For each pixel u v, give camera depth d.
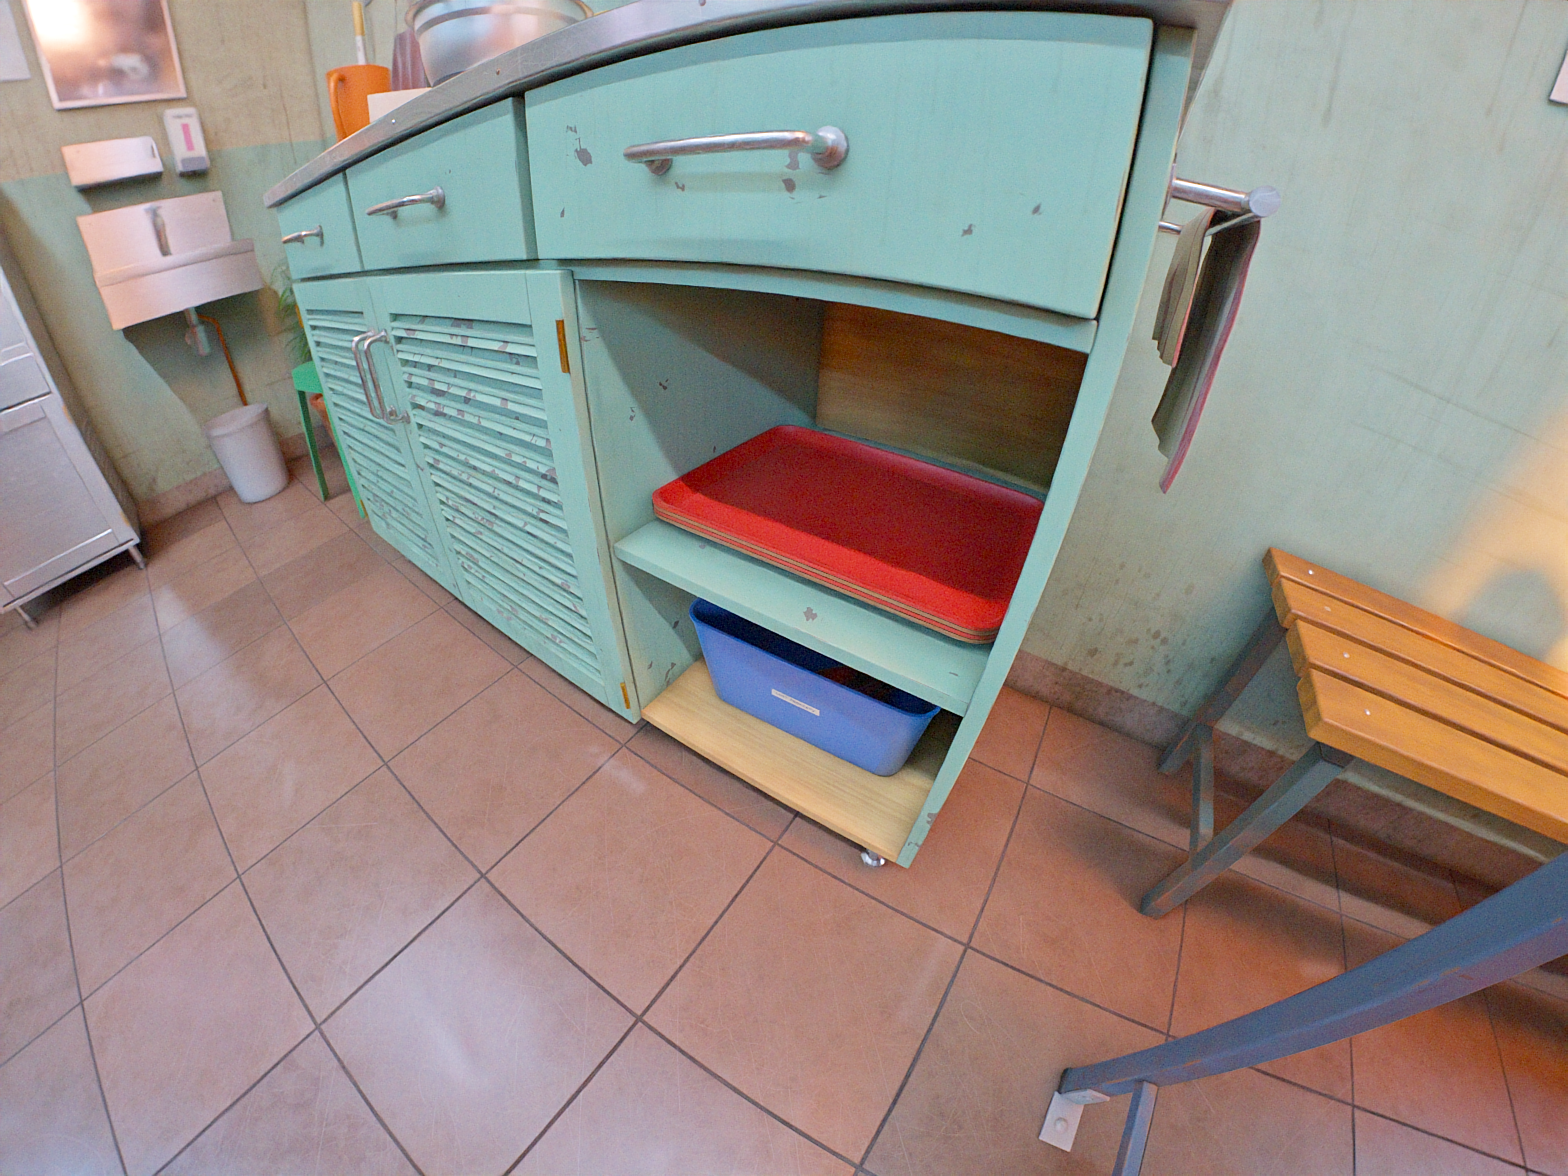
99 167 0.798
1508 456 0.368
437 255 0.493
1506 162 0.257
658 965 0.578
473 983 0.528
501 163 0.381
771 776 0.698
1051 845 0.718
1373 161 0.338
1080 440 0.282
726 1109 0.447
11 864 0.453
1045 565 0.332
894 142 0.236
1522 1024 0.352
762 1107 0.450
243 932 0.505
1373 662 0.412
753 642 0.892
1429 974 0.152
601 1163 0.388
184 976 0.434
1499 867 0.513
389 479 0.917
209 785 0.671
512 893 0.633
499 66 0.314
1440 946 0.154
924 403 0.798
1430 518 0.455
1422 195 0.324
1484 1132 0.277
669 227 0.334
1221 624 0.695
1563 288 0.269
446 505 0.810
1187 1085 0.426
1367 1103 0.351
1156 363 0.594
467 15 0.381
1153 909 0.599
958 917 0.637
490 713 0.883
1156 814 0.748
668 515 0.606
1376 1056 0.391
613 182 0.337
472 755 0.808
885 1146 0.415
